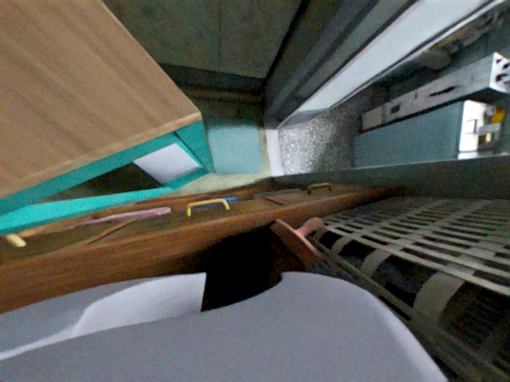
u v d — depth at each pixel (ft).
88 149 0.333
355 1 1.190
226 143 2.977
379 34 1.153
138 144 0.401
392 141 3.394
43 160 0.309
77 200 0.797
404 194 1.070
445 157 2.674
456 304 0.721
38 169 0.309
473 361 0.203
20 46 0.278
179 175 2.118
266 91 2.848
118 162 0.453
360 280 0.386
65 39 0.297
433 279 0.280
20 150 0.296
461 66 3.307
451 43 3.077
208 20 1.507
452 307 0.709
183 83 2.416
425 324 0.252
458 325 0.640
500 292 0.231
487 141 2.696
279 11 1.494
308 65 1.852
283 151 3.540
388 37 1.232
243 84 2.607
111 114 0.339
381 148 3.645
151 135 0.391
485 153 3.004
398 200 0.884
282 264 0.738
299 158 3.750
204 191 2.992
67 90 0.308
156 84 0.361
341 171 1.598
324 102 2.387
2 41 0.270
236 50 1.894
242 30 1.646
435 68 3.557
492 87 2.305
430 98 2.862
